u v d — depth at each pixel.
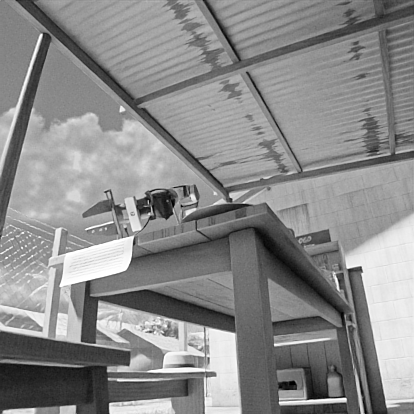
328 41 2.269
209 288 1.251
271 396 0.622
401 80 2.705
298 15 2.271
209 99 3.125
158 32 2.480
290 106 3.136
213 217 0.766
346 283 3.053
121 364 0.502
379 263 4.403
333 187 5.123
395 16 2.077
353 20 2.254
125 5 2.277
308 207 5.201
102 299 1.019
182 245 0.854
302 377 2.781
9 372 0.354
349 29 2.217
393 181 4.706
